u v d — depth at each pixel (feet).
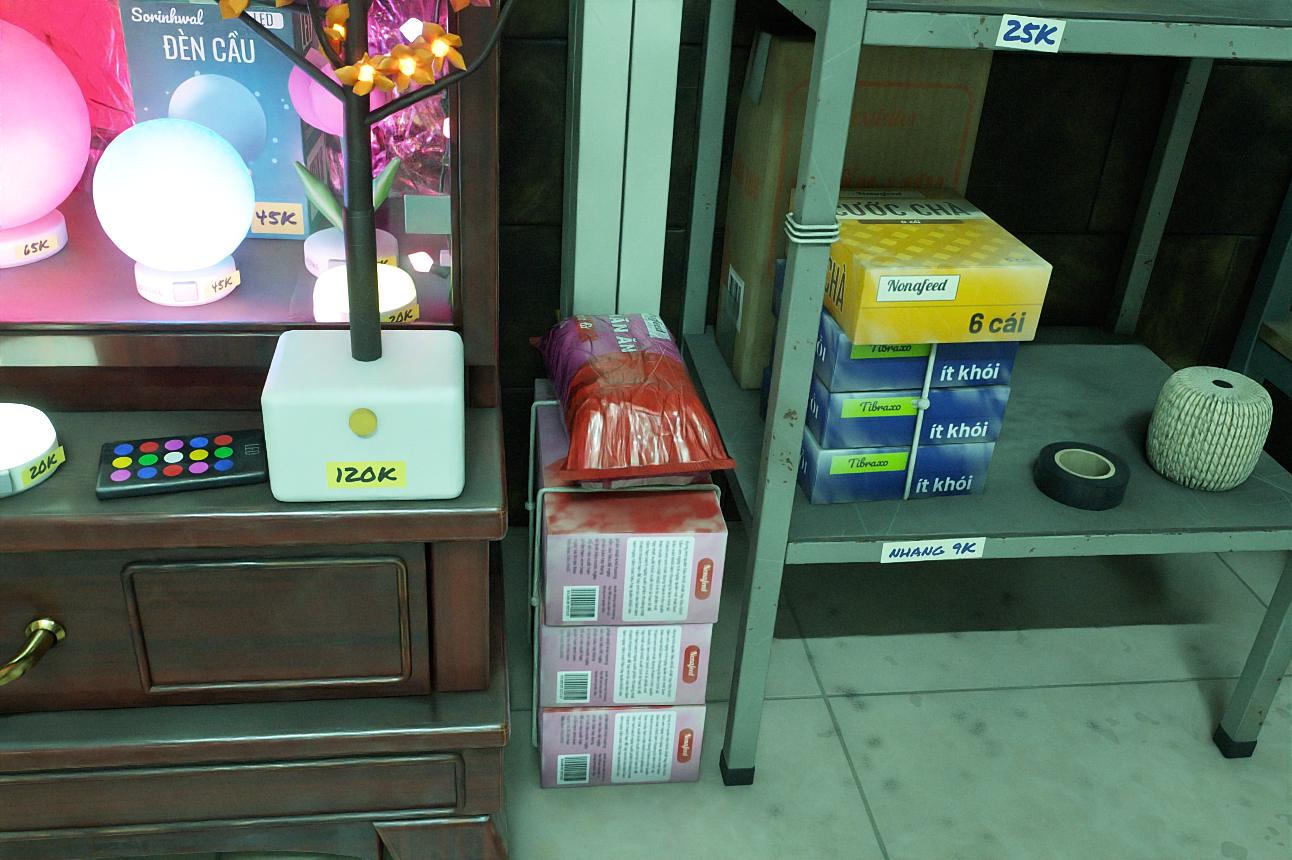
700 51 3.075
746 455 2.789
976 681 3.236
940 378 2.517
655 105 2.835
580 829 2.706
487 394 2.347
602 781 2.813
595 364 2.576
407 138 3.009
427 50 1.770
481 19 1.930
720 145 3.097
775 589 2.564
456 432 1.995
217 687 2.222
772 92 2.708
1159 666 3.341
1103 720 3.133
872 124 2.765
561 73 3.056
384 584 2.167
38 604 2.092
